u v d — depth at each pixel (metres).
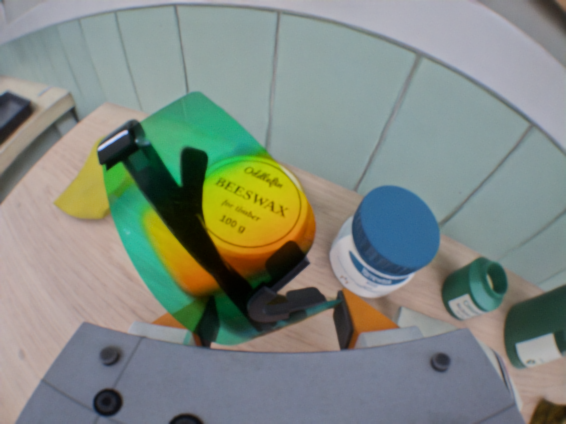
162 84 0.241
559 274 0.146
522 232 0.155
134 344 0.055
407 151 0.175
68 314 0.148
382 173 0.205
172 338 0.074
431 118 0.144
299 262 0.071
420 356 0.050
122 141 0.061
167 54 0.203
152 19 0.173
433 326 0.133
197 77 0.214
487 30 0.077
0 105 0.344
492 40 0.079
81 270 0.172
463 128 0.134
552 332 0.093
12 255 0.165
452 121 0.136
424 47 0.109
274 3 0.129
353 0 0.108
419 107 0.143
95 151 0.232
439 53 0.106
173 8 0.158
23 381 0.100
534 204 0.130
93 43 0.225
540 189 0.119
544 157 0.103
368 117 0.171
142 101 0.281
